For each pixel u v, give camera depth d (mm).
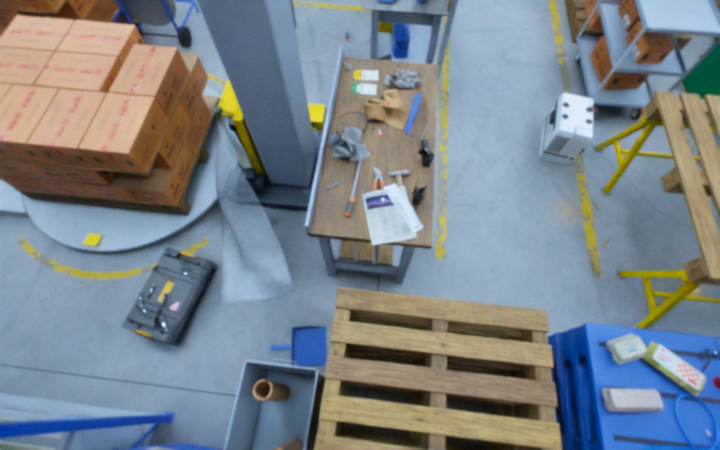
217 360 2352
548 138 2876
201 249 2674
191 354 2368
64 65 2314
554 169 2960
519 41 3587
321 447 1528
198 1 1539
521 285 2556
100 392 2275
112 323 2452
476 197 2852
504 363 1800
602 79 3131
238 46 1718
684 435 1664
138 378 2308
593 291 2537
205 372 2322
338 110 2137
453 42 3583
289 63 1925
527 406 1713
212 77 3393
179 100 2446
